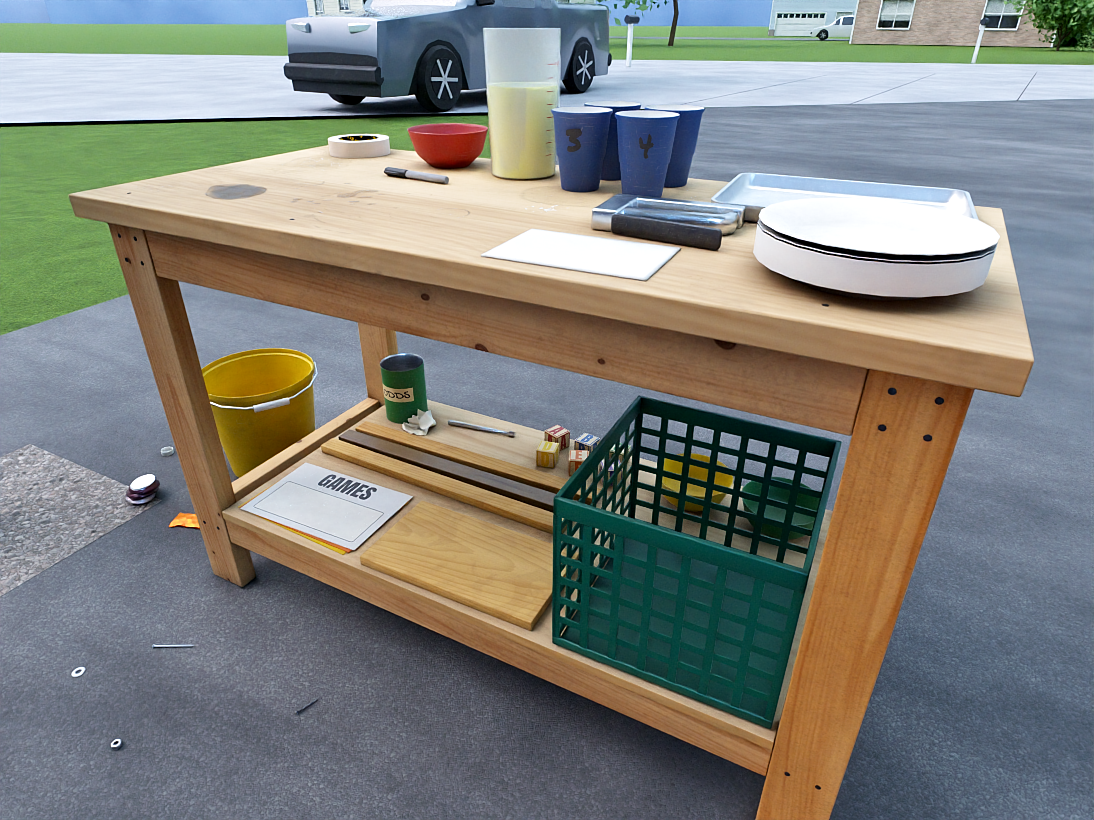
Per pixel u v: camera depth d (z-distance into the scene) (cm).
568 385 226.5
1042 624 136.8
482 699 121.2
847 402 68.0
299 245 89.6
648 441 196.3
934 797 106.1
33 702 120.3
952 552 155.4
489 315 84.1
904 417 65.9
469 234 88.7
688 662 103.0
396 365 167.6
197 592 143.6
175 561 151.9
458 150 125.1
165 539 158.3
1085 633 134.9
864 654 79.5
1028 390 224.7
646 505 127.9
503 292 77.7
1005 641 133.0
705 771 109.6
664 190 112.7
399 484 143.3
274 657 129.0
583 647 103.4
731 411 211.7
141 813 103.5
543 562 119.9
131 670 126.3
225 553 141.7
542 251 81.6
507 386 225.7
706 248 83.0
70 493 173.5
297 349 250.7
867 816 103.5
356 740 114.1
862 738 114.8
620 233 88.2
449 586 114.7
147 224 102.5
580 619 101.0
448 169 128.2
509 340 84.3
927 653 130.4
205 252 104.0
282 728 116.0
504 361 242.4
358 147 137.4
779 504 115.1
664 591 91.3
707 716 96.0
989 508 169.7
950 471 183.7
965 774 109.4
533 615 109.2
